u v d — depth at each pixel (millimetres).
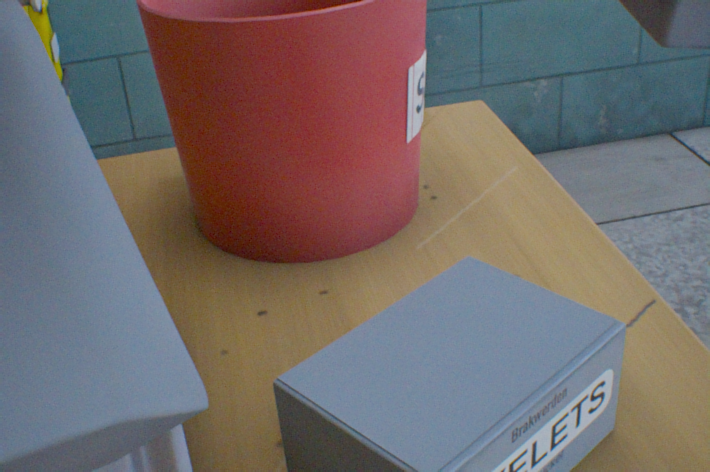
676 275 1860
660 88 2391
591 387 291
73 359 63
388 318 309
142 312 84
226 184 425
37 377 59
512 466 269
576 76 2325
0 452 53
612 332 292
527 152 527
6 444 53
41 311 64
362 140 411
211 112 403
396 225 455
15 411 56
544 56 2279
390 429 261
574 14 2237
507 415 262
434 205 480
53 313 65
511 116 2347
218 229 449
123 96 2122
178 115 423
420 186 501
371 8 379
